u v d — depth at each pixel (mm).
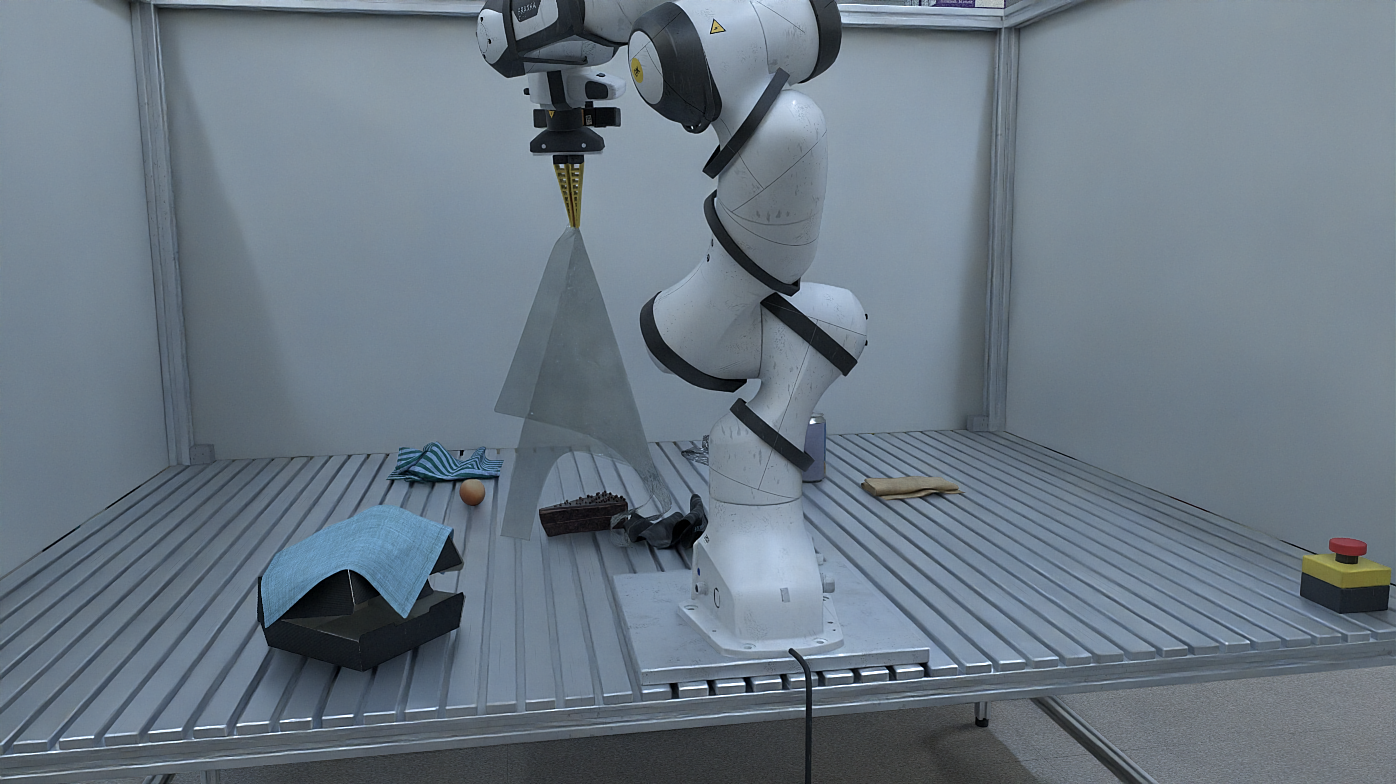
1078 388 2142
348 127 2161
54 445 1630
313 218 2175
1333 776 2334
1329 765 2382
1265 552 1522
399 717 1045
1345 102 1435
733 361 1168
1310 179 1502
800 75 1034
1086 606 1307
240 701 1058
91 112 1819
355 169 2175
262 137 2135
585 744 2506
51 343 1632
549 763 2417
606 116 1509
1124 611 1289
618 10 1108
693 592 1257
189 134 2111
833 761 2416
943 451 2255
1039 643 1190
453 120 2194
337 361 2225
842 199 2363
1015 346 2407
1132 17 1915
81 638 1246
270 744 1024
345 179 2174
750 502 1187
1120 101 1962
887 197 2381
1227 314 1687
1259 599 1328
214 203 2137
